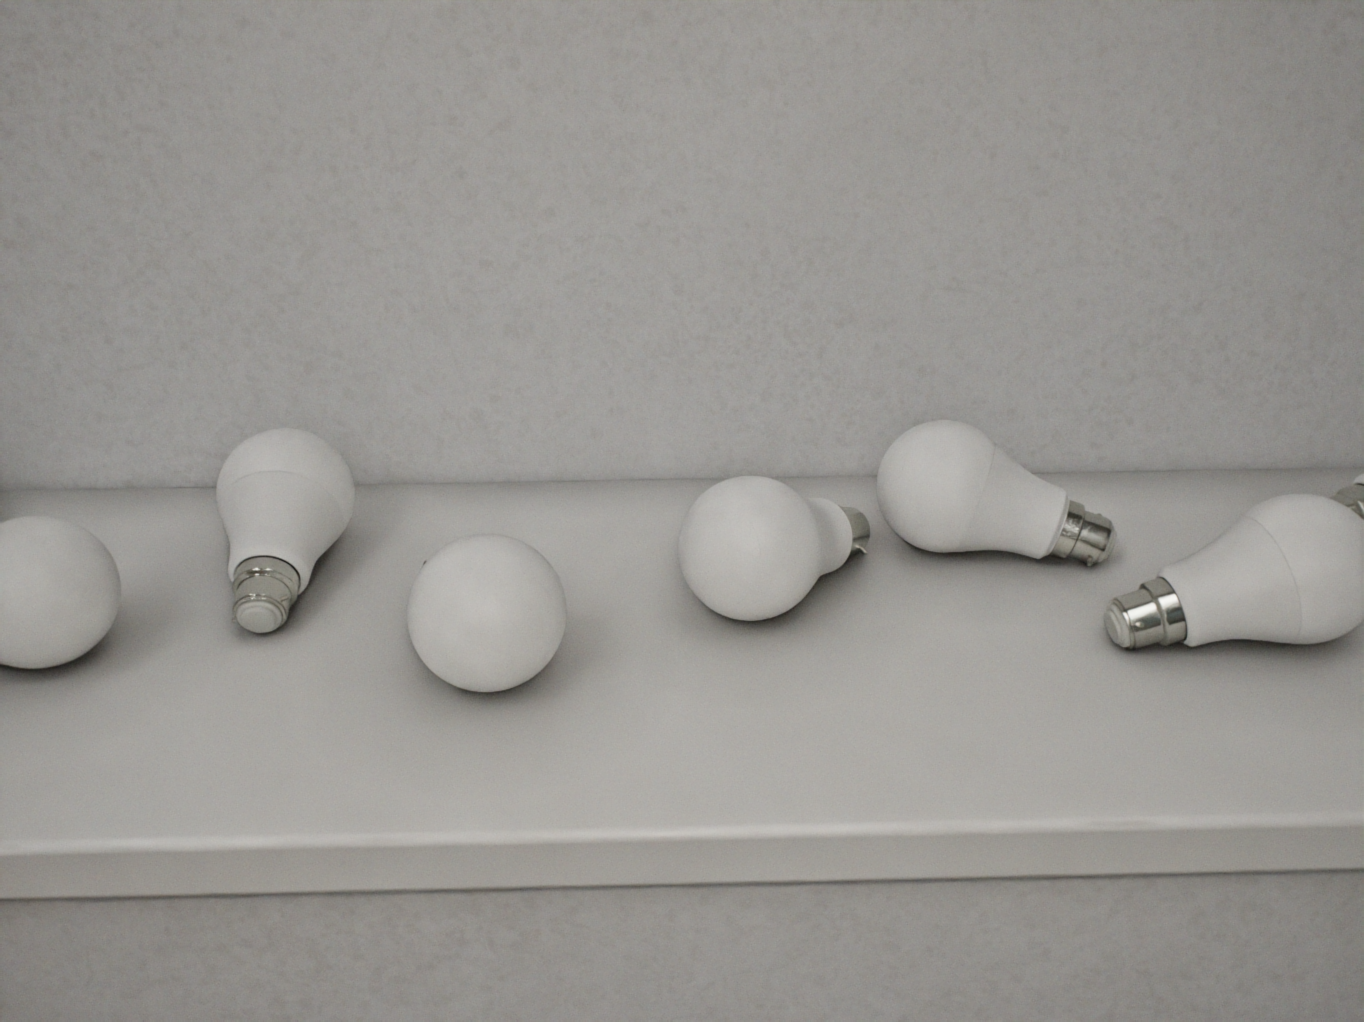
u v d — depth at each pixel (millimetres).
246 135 587
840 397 652
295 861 427
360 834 426
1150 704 486
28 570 482
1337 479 659
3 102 579
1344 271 628
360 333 631
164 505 643
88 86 576
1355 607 492
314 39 569
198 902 452
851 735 471
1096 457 670
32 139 586
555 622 479
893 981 477
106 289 618
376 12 565
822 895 457
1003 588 564
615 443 660
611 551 597
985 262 622
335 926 459
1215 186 608
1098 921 466
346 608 554
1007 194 607
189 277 616
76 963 464
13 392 641
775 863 432
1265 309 636
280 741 470
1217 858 435
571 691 497
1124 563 583
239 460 562
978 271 624
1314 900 463
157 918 455
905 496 566
